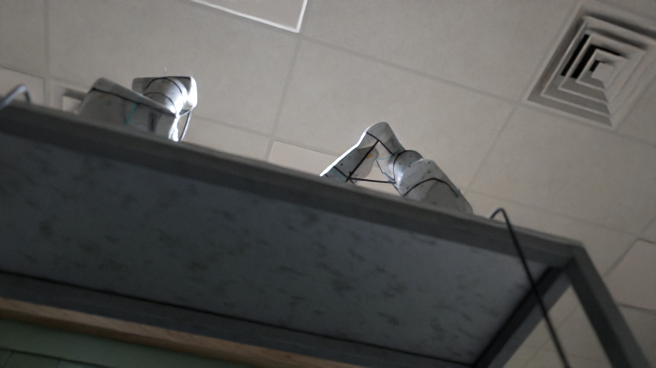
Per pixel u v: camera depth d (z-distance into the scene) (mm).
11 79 2736
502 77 2706
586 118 2842
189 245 965
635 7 2488
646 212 3227
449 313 1071
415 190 1280
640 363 752
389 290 1032
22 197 902
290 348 1087
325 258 982
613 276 3558
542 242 932
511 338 1061
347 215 874
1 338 1111
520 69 2679
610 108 2811
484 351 1144
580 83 2689
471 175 3074
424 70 2687
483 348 1138
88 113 1097
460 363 1170
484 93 2759
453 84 2730
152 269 1003
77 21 2552
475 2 2481
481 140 2932
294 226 936
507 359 1102
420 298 1045
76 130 793
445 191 1260
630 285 3608
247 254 978
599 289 867
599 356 4082
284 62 2668
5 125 777
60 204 911
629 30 2539
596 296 849
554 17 2519
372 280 1016
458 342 1126
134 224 936
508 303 1051
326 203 859
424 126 2882
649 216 3245
